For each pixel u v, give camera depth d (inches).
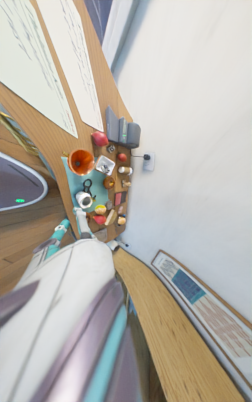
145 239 31.80
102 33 39.66
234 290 18.61
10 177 23.17
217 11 13.36
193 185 15.71
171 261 25.13
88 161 12.64
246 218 13.92
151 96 17.15
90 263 2.30
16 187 23.95
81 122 11.67
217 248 16.98
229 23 12.92
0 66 8.64
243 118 12.31
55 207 37.67
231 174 13.13
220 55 13.07
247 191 13.07
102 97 13.31
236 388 25.47
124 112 16.90
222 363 26.69
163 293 29.68
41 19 9.88
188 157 14.98
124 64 19.91
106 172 16.36
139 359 42.05
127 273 32.44
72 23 11.04
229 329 21.92
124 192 27.87
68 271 2.11
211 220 15.70
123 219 29.35
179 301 29.30
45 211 35.32
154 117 17.16
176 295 29.31
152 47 16.75
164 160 18.58
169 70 15.50
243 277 17.03
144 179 24.88
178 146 15.52
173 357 24.74
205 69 13.57
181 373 24.23
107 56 21.56
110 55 21.05
